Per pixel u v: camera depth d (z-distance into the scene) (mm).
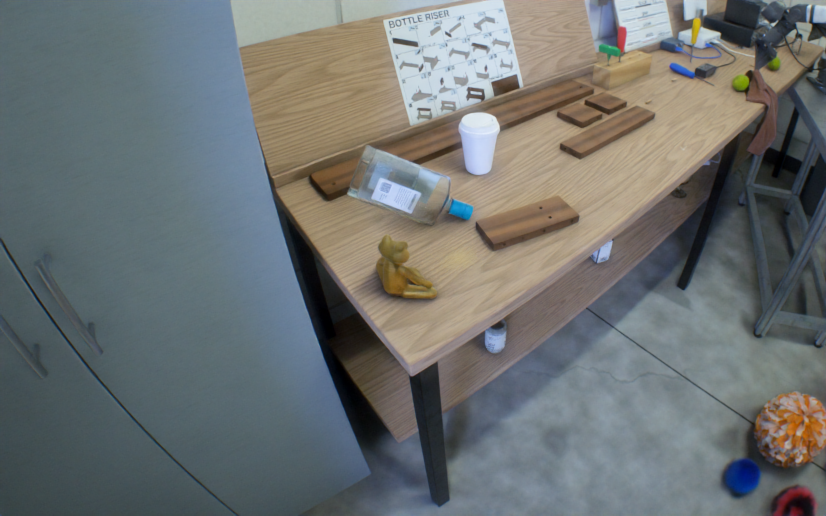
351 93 1113
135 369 547
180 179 517
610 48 1460
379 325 679
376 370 1285
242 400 706
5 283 388
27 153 378
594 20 1799
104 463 545
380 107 1160
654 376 1434
